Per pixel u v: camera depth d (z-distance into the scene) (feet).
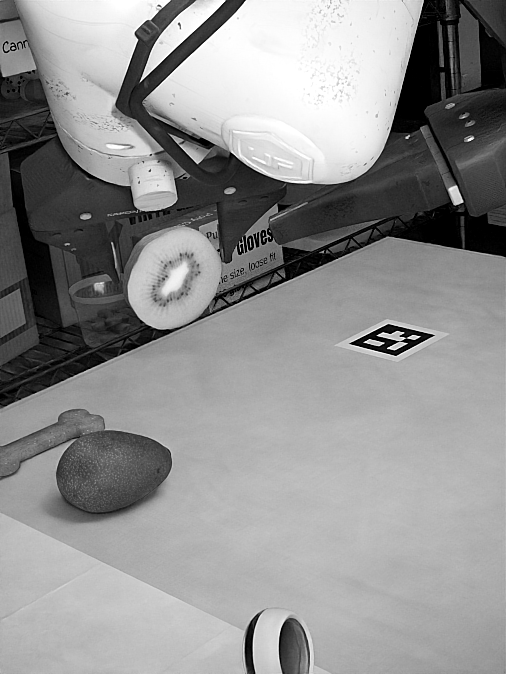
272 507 3.709
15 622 3.307
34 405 4.564
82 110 1.702
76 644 3.188
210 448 4.100
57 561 3.563
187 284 2.442
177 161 1.623
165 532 3.645
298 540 3.526
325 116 1.470
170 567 3.471
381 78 1.500
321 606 3.224
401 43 1.536
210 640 3.141
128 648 3.148
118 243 6.085
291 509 3.686
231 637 3.143
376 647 3.043
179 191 2.084
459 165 2.185
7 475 4.069
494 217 6.485
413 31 1.571
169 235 2.402
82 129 1.760
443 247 5.652
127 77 1.523
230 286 6.075
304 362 4.651
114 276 2.434
